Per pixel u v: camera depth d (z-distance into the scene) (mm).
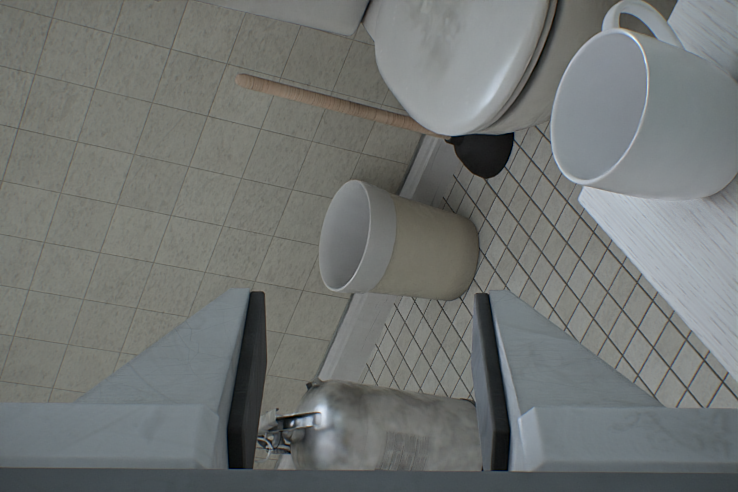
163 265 2590
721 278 752
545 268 2327
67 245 2503
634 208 834
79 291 2563
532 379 148
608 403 142
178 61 2379
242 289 177
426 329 2661
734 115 737
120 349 2661
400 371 2724
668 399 1977
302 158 2560
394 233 2430
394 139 2601
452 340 2563
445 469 2148
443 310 2617
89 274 2550
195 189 2524
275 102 2480
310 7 2182
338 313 2780
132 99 2390
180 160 2483
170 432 128
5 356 2588
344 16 2211
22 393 2644
